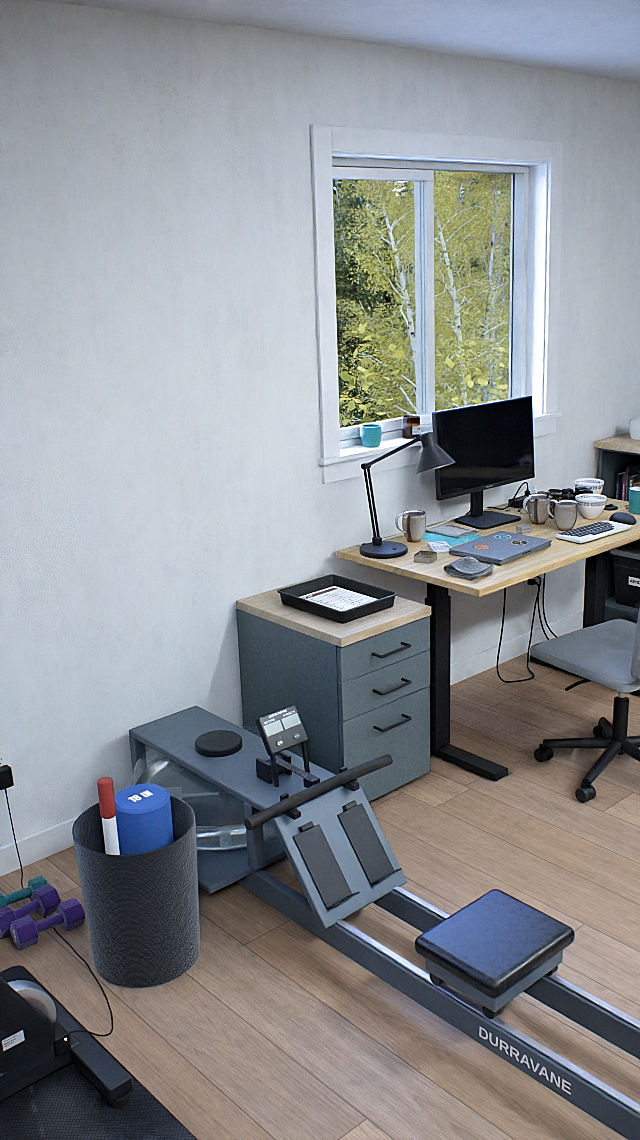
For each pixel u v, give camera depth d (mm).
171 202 3117
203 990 2651
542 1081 2236
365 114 3542
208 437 3379
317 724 3374
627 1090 2278
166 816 2677
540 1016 2517
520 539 3756
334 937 2704
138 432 3202
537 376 4490
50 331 2944
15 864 3195
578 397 4672
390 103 3606
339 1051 2430
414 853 3227
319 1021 2530
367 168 3719
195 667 3531
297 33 3292
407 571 3526
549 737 3950
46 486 3032
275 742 2849
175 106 3060
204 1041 2475
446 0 2901
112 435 3144
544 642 3626
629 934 2806
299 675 3388
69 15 2789
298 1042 2463
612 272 4661
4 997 2208
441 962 2357
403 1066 2377
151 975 2653
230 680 3645
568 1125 2193
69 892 3081
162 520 3325
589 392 4721
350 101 3488
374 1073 2360
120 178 2991
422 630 3442
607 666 3388
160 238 3117
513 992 2334
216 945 2825
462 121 3855
